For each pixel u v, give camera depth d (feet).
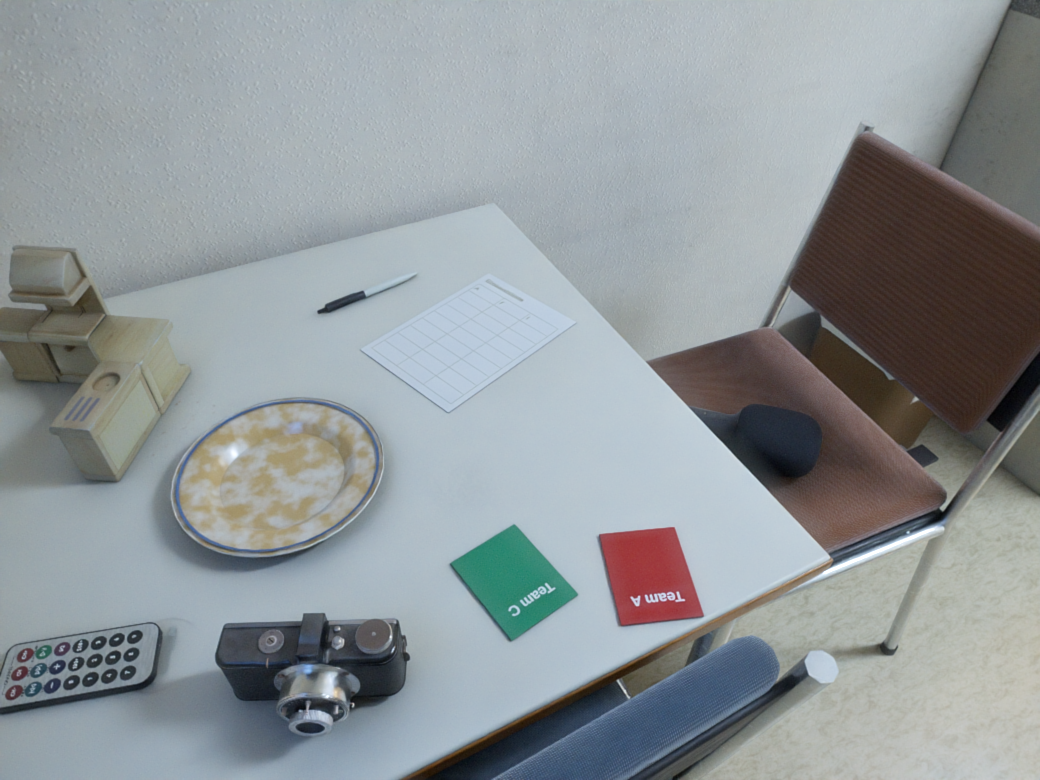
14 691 1.789
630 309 4.698
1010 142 4.780
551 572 2.068
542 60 3.326
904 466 3.504
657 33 3.512
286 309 2.943
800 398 3.835
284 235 3.286
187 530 2.102
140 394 2.374
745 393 3.859
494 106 3.360
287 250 3.338
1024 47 4.530
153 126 2.765
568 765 1.412
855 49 4.171
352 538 2.157
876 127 4.682
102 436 2.194
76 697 1.791
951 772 3.996
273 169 3.076
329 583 2.048
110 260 3.004
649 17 3.438
